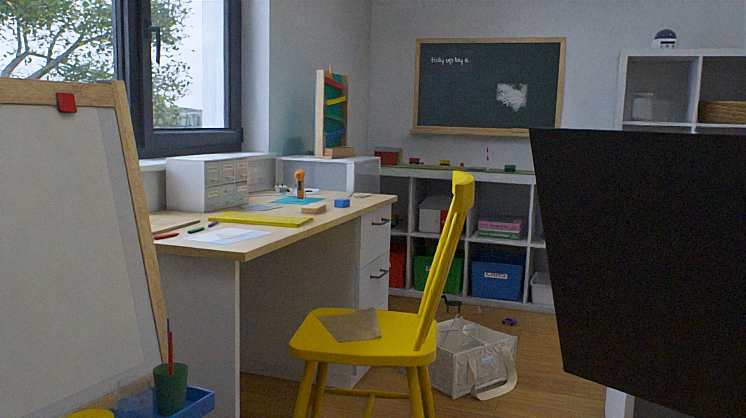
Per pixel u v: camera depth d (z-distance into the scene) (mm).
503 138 4055
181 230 1863
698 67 3301
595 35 3809
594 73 3838
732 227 592
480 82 4042
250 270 2659
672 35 3427
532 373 2816
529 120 3981
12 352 1149
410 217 3888
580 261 737
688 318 666
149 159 2375
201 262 1665
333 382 2608
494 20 3976
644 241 665
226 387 1693
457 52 4062
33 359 1184
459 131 4049
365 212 2455
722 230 600
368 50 4216
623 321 729
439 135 4179
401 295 3969
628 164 642
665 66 3715
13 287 1166
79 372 1268
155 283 1471
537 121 3967
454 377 2525
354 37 3955
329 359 1740
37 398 1182
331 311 2092
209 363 1699
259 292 2659
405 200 4309
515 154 4045
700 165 589
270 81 2971
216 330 1679
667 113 3744
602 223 694
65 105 1300
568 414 2431
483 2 3982
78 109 1341
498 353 2684
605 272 718
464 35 4045
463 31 4043
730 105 3353
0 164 1171
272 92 2997
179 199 2226
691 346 677
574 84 3881
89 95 1366
